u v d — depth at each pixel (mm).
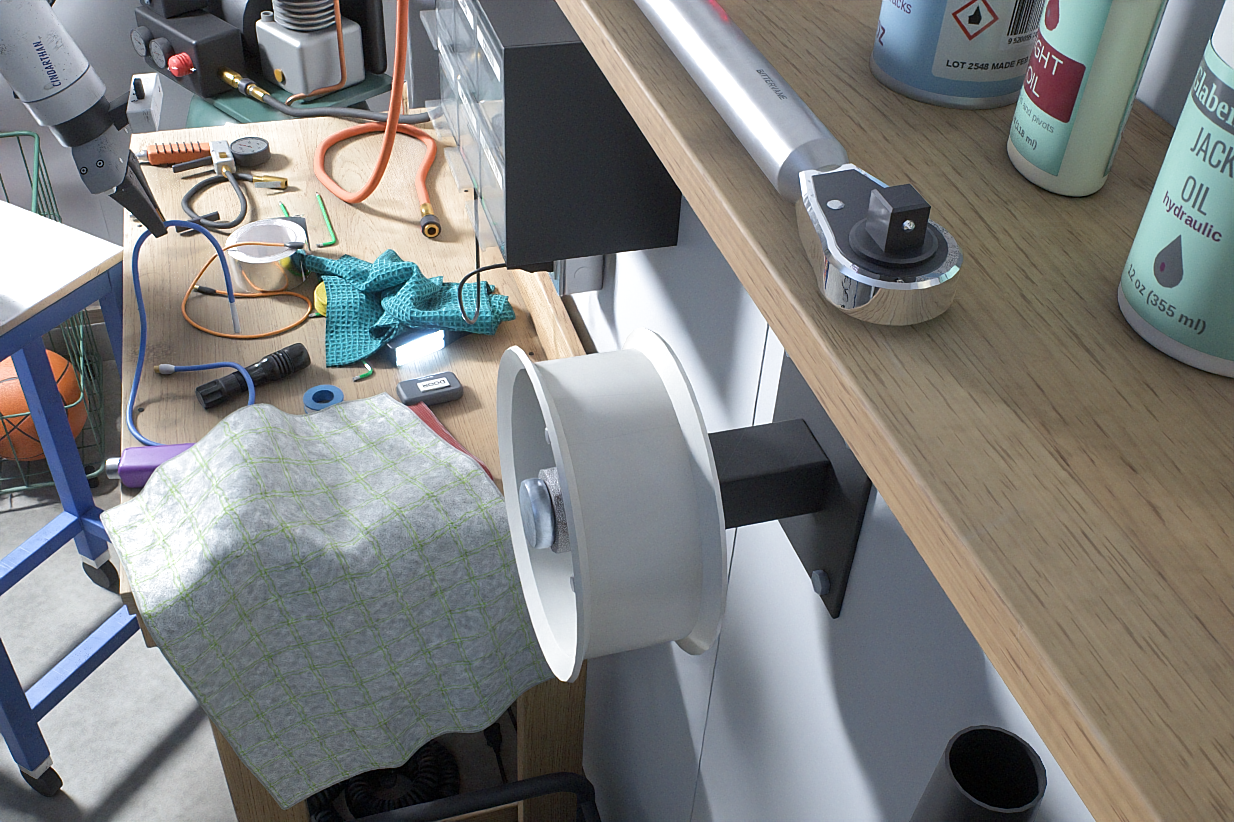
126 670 2237
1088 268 396
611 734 1705
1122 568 293
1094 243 408
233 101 2190
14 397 2417
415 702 1453
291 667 1359
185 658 1245
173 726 2150
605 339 1402
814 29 536
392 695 1414
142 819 2010
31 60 1155
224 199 1807
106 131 1234
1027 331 367
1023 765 594
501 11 988
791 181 401
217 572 1220
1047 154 425
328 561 1256
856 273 352
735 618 1103
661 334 1189
